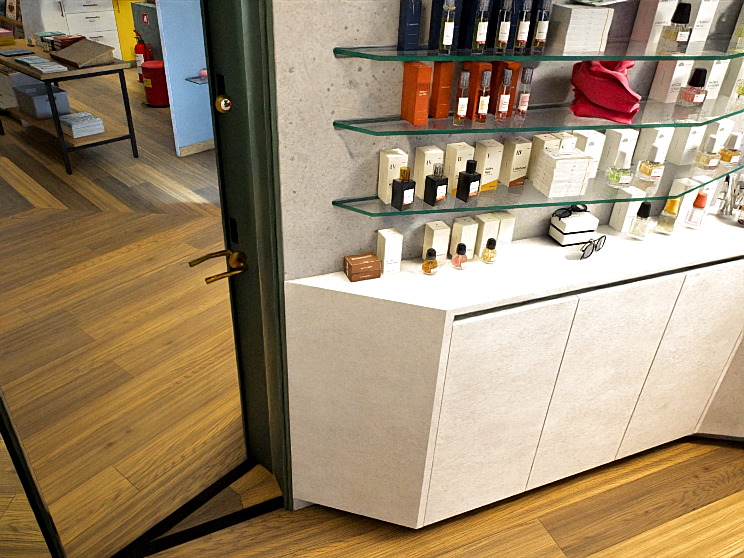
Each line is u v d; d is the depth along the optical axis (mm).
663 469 2261
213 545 1908
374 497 1885
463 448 1779
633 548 1965
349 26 1261
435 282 1556
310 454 1857
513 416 1793
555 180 1517
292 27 1216
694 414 2252
